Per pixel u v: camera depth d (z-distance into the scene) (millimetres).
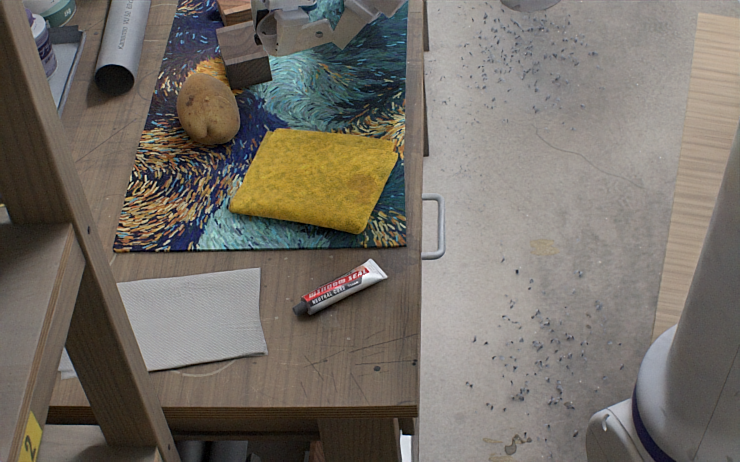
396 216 1434
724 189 770
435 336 2387
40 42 1644
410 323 1322
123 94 1651
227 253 1421
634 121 2784
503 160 2727
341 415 1264
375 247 1406
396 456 1377
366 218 1422
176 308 1364
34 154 922
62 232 969
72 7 1797
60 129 942
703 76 1777
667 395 957
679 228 1562
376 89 1604
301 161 1491
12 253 957
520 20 3095
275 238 1426
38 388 885
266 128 1568
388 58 1650
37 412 880
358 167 1474
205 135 1523
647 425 968
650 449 980
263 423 1415
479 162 2729
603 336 2349
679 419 945
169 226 1456
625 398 2239
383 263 1388
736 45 1825
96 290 1041
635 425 1001
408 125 1553
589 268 2477
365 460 1386
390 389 1262
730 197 758
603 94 2861
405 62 1640
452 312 2427
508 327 2387
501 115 2836
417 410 1252
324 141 1520
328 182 1463
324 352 1304
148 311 1364
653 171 2662
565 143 2750
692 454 938
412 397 1252
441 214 1590
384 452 1371
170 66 1681
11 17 834
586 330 2363
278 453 1985
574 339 2349
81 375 1136
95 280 1031
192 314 1356
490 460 2171
